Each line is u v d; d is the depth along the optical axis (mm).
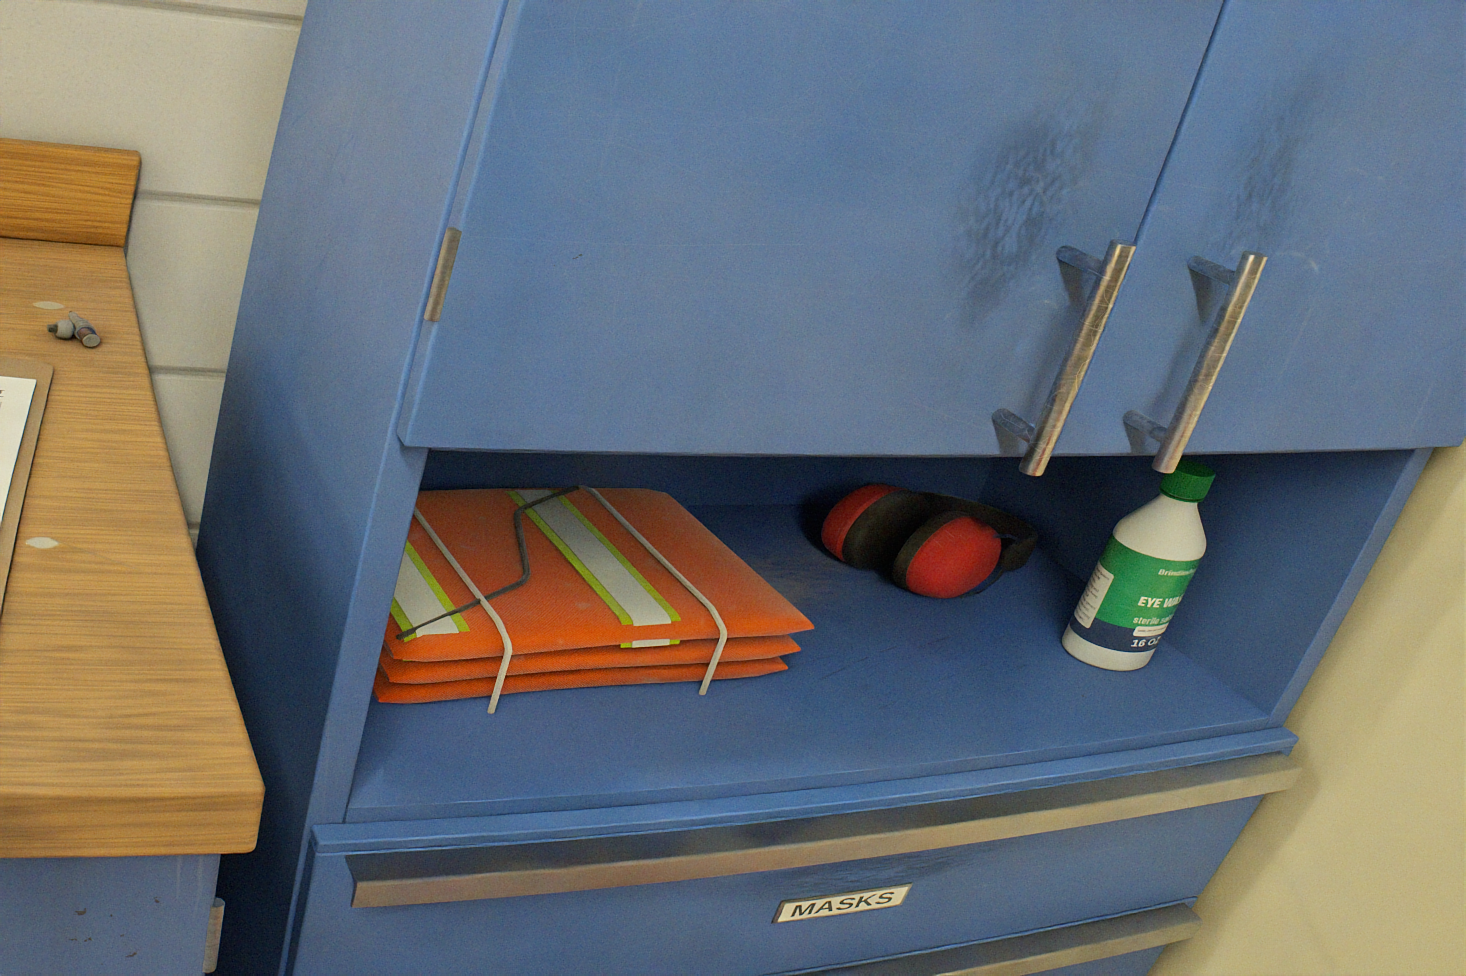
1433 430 926
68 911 482
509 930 780
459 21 660
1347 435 891
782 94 657
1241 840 1055
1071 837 944
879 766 872
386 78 756
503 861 739
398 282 681
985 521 1264
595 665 885
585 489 1080
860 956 912
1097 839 958
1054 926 988
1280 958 991
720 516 1218
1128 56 722
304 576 771
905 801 862
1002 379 763
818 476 1272
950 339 741
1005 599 1150
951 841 855
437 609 854
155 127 985
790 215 680
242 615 905
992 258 733
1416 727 949
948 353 743
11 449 642
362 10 829
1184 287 790
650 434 693
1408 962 897
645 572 962
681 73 635
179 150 997
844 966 910
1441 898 892
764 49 646
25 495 611
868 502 1138
